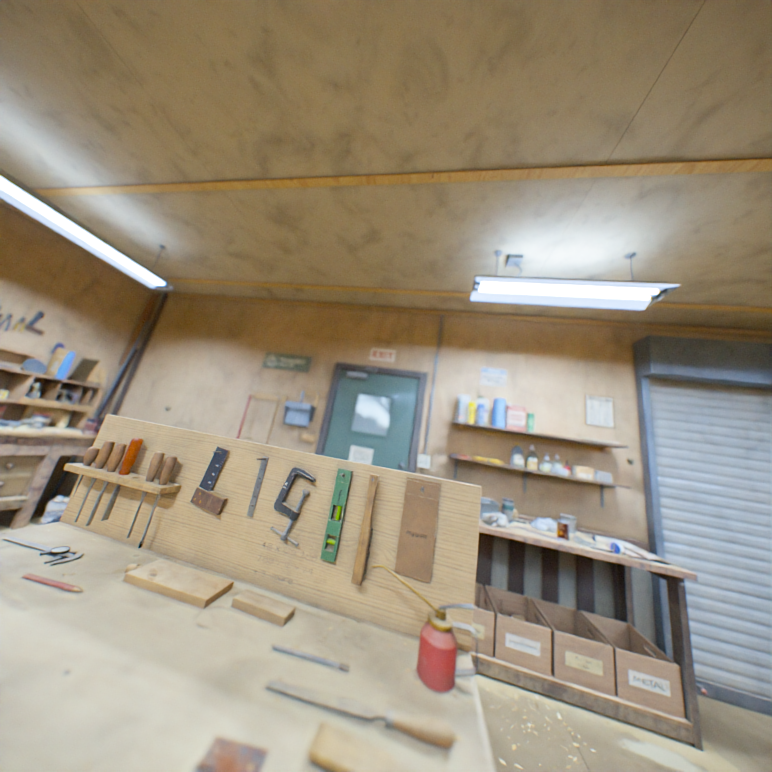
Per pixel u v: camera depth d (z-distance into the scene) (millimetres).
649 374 2377
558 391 2611
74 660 430
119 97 1478
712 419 2306
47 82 1467
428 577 647
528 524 2177
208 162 1767
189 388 3351
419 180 1630
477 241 2020
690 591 1987
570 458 2430
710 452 2244
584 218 1698
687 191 1449
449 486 705
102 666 428
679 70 1044
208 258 2851
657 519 2129
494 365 2789
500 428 2380
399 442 2731
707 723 1598
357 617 656
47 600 541
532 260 2109
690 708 1464
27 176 2159
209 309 3669
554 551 2238
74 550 727
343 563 694
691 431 2310
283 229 2245
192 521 794
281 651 513
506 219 1799
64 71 1402
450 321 3016
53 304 2873
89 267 3124
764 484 2119
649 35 976
